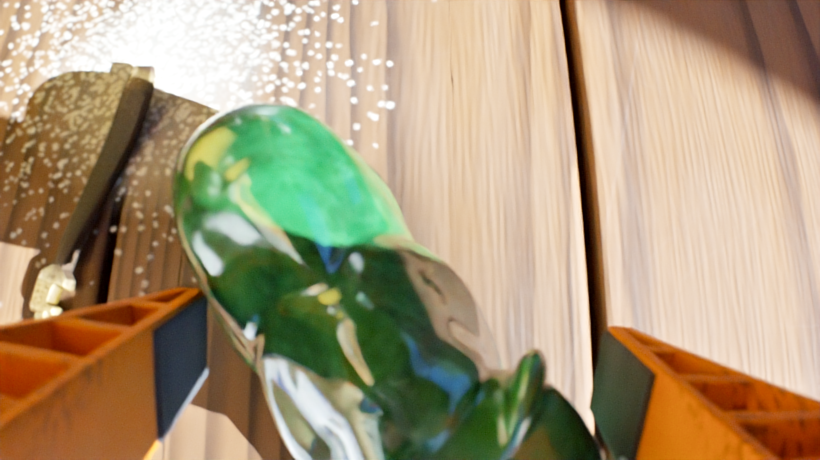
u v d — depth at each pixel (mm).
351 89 161
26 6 178
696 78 160
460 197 150
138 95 155
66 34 172
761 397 73
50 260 148
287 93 162
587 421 132
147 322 78
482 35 166
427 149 155
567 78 162
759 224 145
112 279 146
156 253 148
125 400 70
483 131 156
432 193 151
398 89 161
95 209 149
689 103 157
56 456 53
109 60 168
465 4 170
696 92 158
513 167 152
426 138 156
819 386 131
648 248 144
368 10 170
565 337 138
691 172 150
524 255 145
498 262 144
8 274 147
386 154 155
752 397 75
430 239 147
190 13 172
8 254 149
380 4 171
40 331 72
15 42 173
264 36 168
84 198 150
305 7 171
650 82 160
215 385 137
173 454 131
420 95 160
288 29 169
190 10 173
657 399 77
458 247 146
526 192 150
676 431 70
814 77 159
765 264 141
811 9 168
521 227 147
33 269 147
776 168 150
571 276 142
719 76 160
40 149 159
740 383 75
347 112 159
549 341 138
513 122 156
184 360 89
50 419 52
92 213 148
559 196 149
